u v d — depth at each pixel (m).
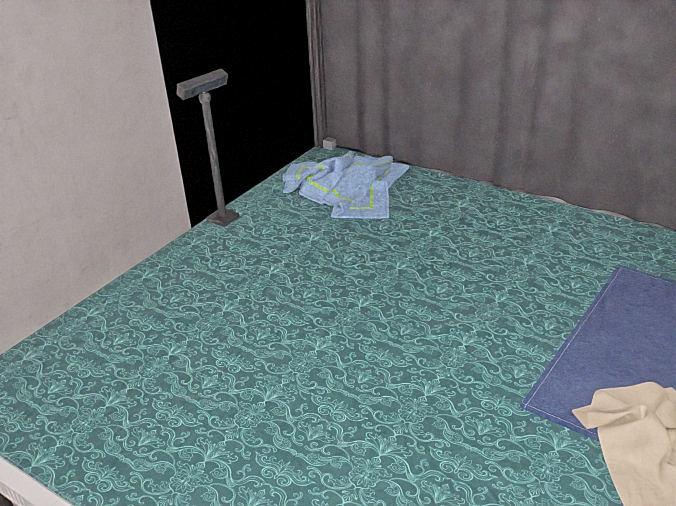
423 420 1.222
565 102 1.690
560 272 1.561
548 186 1.822
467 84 1.802
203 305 1.514
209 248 1.697
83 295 2.416
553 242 1.660
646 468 1.116
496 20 1.684
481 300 1.491
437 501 1.086
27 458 1.188
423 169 1.989
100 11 2.172
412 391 1.280
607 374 1.290
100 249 2.427
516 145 1.813
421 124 1.930
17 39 1.962
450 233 1.710
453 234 1.706
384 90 1.949
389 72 1.905
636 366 1.304
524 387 1.277
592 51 1.590
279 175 1.993
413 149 1.990
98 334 1.448
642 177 1.664
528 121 1.769
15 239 2.127
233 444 1.195
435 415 1.231
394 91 1.928
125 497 1.115
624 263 1.580
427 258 1.626
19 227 2.128
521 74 1.712
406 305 1.487
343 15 1.906
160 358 1.380
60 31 2.071
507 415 1.224
